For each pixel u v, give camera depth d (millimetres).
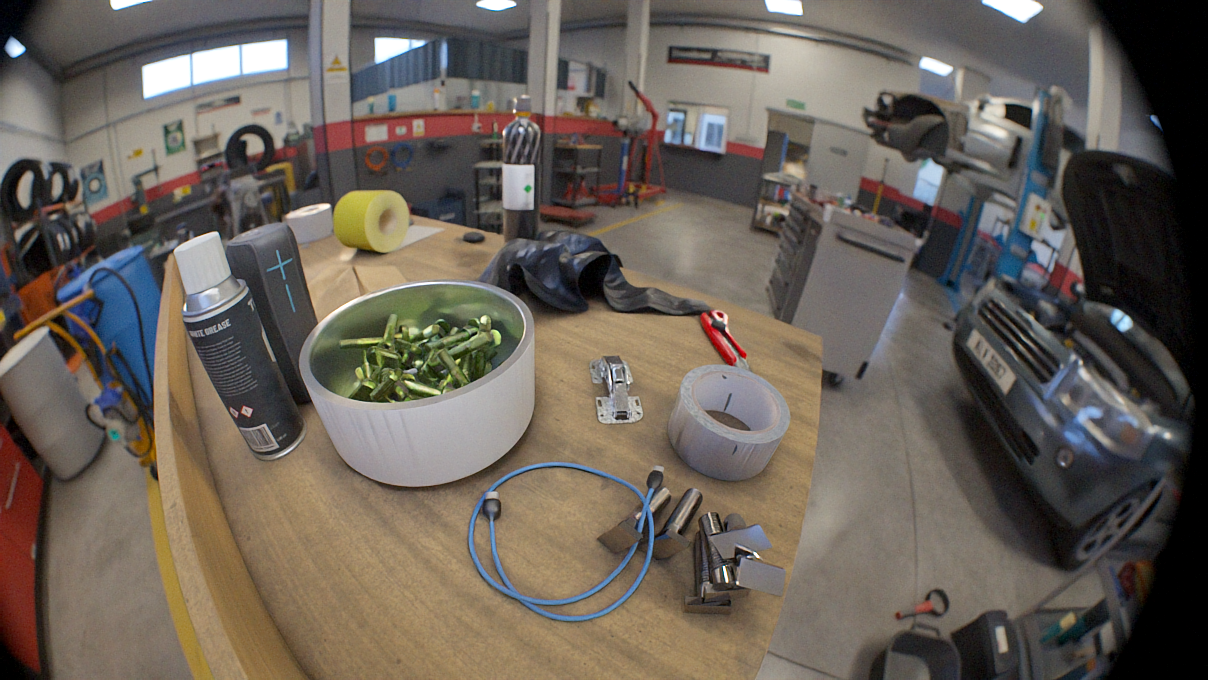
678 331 486
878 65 3758
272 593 166
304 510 228
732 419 344
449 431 231
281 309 268
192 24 2353
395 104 2673
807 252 1590
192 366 355
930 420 1507
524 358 267
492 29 7229
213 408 300
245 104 4152
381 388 241
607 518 252
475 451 254
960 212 3509
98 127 1918
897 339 2338
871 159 4727
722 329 471
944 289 3999
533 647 171
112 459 904
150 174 3177
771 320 533
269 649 114
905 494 1119
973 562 747
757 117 5710
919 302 3224
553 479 281
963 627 517
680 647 170
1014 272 1791
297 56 4467
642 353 437
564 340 453
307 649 143
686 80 6126
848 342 1559
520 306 323
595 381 386
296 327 286
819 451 1379
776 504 257
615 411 338
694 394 301
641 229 4206
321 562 196
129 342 830
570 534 240
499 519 247
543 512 255
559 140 4589
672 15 5477
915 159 3466
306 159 5278
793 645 723
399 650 158
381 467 236
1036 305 1142
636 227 4269
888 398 1689
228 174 1274
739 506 258
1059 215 1397
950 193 3702
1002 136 1657
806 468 287
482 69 4572
